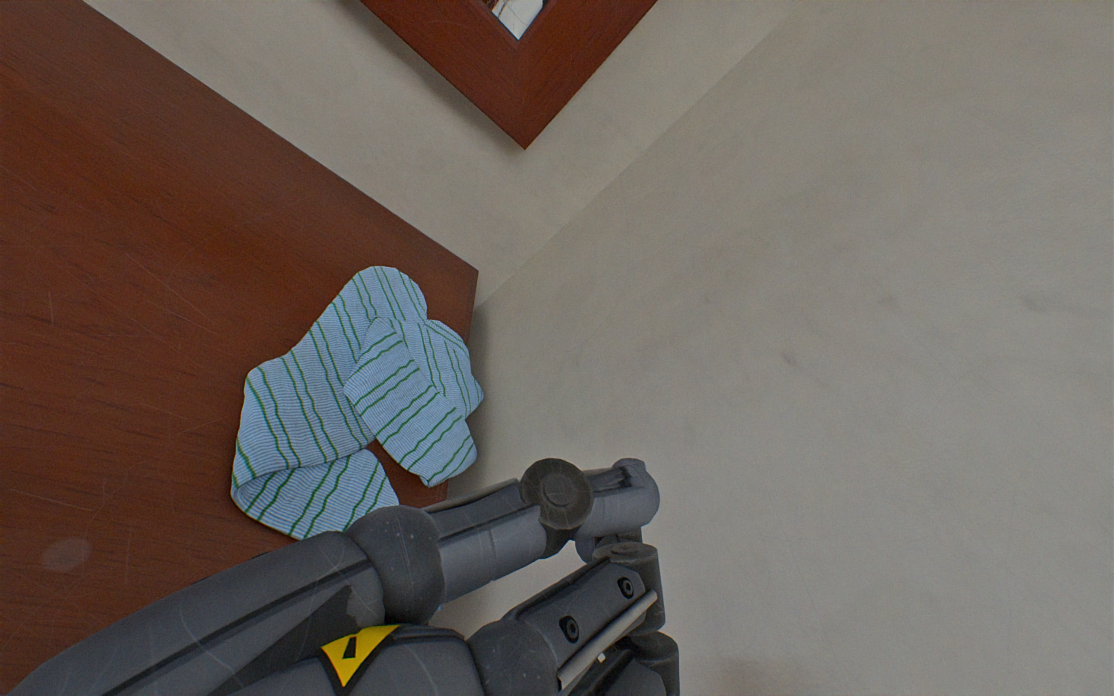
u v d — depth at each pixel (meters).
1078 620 0.125
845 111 0.272
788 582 0.176
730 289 0.271
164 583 0.202
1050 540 0.134
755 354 0.237
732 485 0.212
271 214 0.350
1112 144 0.170
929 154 0.219
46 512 0.190
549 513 0.080
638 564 0.087
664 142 0.418
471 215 0.480
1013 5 0.226
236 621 0.051
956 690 0.134
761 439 0.212
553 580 0.264
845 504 0.175
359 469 0.281
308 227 0.370
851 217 0.234
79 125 0.286
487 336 0.503
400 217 0.472
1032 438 0.147
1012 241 0.177
